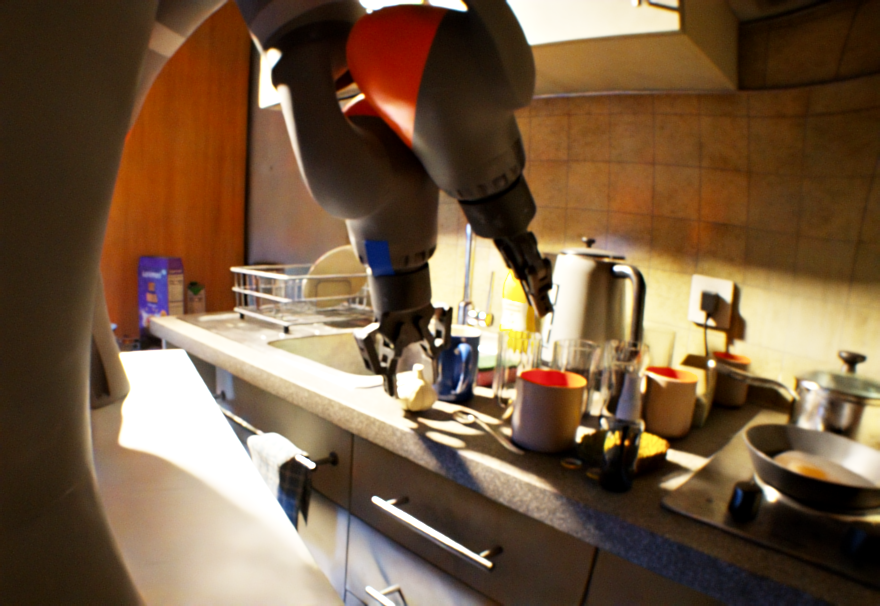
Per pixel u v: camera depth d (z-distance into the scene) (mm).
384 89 472
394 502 741
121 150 169
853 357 554
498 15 403
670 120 876
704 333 878
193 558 416
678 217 908
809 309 720
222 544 439
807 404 584
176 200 1995
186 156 1974
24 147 118
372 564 838
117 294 1948
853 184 635
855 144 626
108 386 762
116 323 1969
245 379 1020
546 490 537
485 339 1260
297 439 965
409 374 940
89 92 131
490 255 1290
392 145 561
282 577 399
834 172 652
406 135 511
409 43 436
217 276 2161
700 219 871
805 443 550
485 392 859
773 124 713
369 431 754
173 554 419
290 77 565
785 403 774
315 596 378
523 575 608
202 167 2021
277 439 919
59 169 132
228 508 497
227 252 2163
